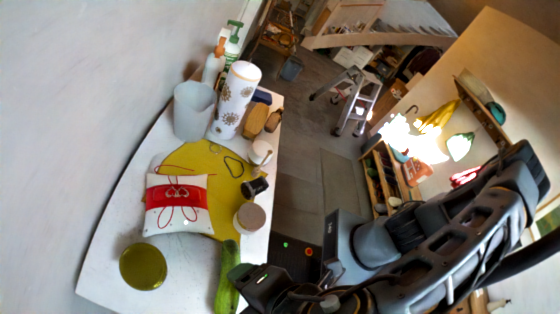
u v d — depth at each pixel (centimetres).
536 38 72.3
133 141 44.4
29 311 8.9
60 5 9.2
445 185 153.7
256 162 56.2
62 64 13.7
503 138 107.3
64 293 19.2
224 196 48.1
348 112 224.2
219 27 82.2
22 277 9.7
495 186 16.6
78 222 25.4
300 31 491.4
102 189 33.7
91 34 16.3
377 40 379.6
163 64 44.7
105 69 22.9
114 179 38.8
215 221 43.4
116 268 27.9
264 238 46.5
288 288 20.3
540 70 74.0
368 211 195.0
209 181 48.6
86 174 26.4
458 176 133.5
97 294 23.0
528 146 16.3
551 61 61.9
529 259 19.4
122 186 37.4
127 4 19.9
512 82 102.4
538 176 14.6
